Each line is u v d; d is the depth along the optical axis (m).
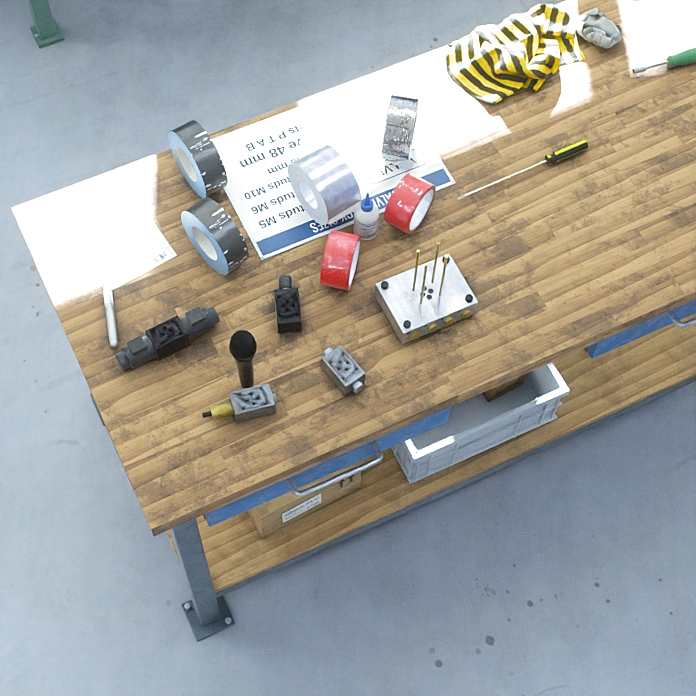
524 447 3.056
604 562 3.159
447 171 2.628
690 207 2.599
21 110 3.749
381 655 3.049
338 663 3.039
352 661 3.042
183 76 3.812
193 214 2.410
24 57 3.836
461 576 3.138
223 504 2.336
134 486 2.315
